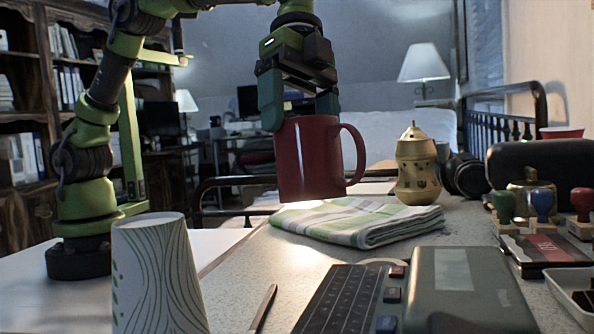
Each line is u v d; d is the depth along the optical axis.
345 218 0.723
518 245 0.516
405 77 4.074
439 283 0.323
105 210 0.907
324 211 0.796
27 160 2.850
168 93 4.533
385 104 5.179
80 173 0.877
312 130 0.536
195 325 0.354
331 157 0.541
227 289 0.506
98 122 0.863
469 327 0.196
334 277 0.402
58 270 0.867
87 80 3.802
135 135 1.132
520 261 0.467
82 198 0.882
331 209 0.802
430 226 0.667
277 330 0.401
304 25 0.599
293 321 0.416
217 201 4.700
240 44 4.888
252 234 0.733
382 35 4.616
